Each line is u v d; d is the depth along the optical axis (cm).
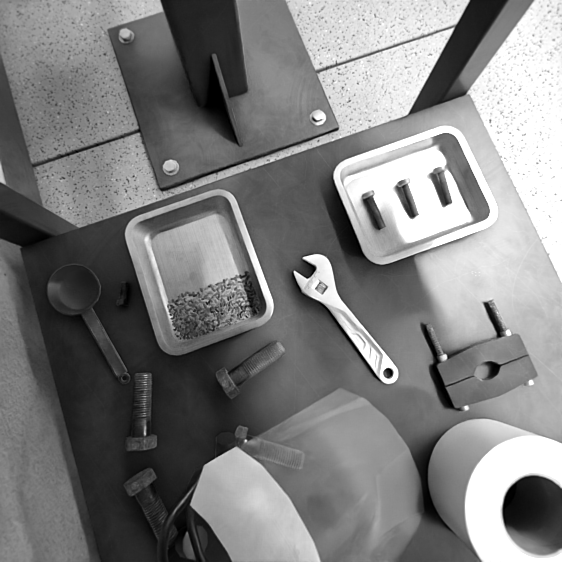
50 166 77.5
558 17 82.6
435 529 49.8
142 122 77.7
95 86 80.4
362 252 55.9
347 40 81.9
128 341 53.9
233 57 68.1
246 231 52.8
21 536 43.9
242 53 68.1
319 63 81.0
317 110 76.8
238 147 76.7
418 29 82.3
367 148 58.5
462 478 42.3
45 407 55.9
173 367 53.3
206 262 55.5
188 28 59.2
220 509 33.5
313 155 58.4
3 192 48.2
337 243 56.1
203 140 77.0
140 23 81.4
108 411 52.4
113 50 81.7
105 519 50.2
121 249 56.1
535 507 46.0
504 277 55.2
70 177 77.1
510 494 50.4
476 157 58.2
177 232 56.3
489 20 45.2
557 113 78.9
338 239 56.2
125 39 80.1
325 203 57.1
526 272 55.3
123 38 79.8
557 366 53.1
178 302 54.6
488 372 53.0
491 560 39.6
